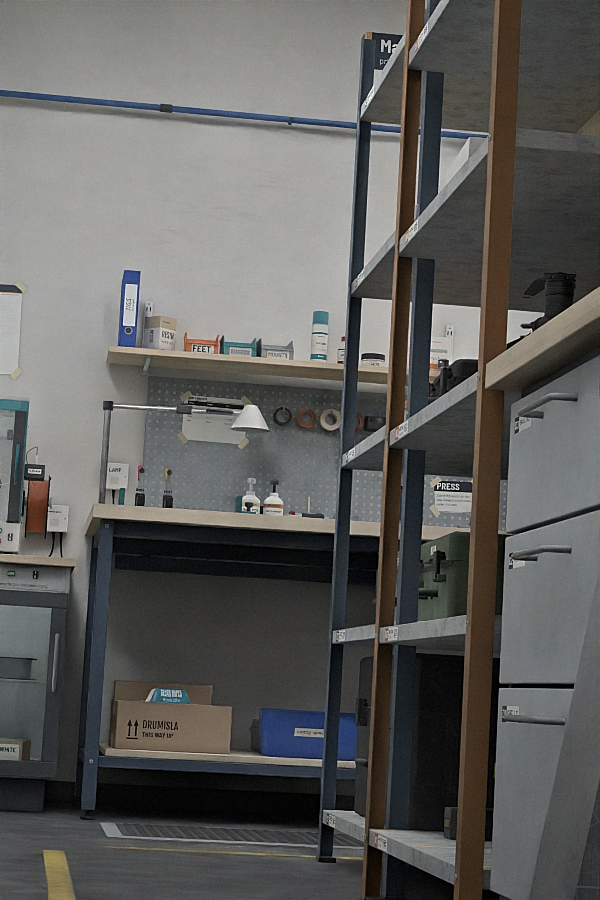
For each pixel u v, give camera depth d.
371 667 4.559
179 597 6.685
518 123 4.966
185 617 6.680
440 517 6.805
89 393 6.719
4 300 6.709
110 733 6.137
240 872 4.386
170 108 6.803
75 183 6.791
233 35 6.921
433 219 3.701
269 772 5.912
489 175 3.191
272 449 6.754
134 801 6.588
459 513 6.815
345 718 6.071
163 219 6.818
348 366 4.951
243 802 6.635
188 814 6.340
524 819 2.826
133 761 5.863
